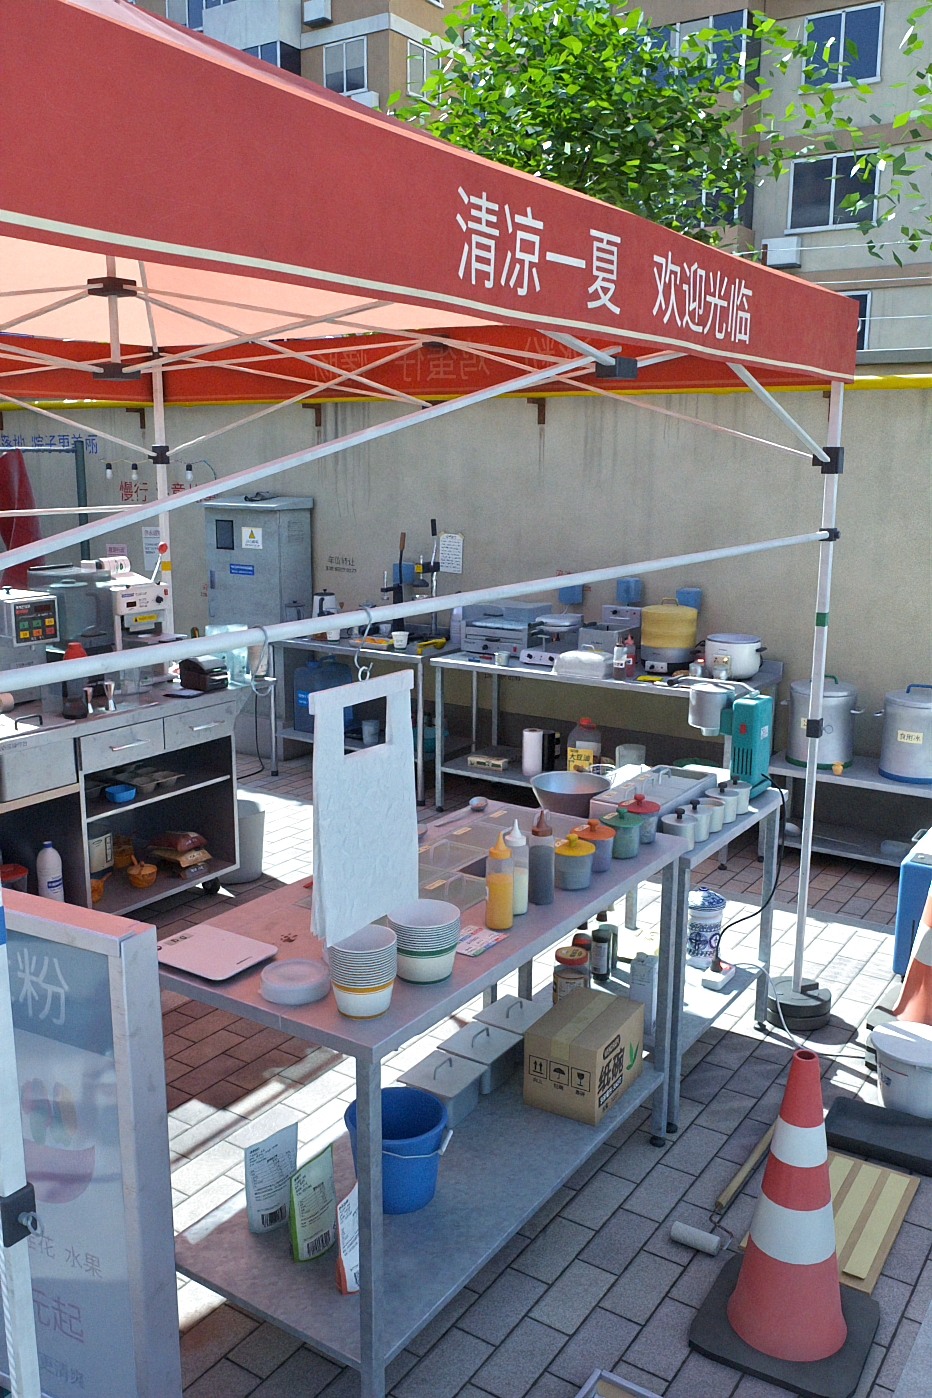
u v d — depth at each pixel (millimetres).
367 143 1555
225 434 7292
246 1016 2095
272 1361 2396
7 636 4279
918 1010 3494
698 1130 3227
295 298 4135
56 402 7961
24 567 7474
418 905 2247
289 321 4377
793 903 4863
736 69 9340
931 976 3465
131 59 1232
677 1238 2753
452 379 4252
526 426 6111
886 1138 3167
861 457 5206
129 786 4492
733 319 2672
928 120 7544
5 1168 1293
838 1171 3020
